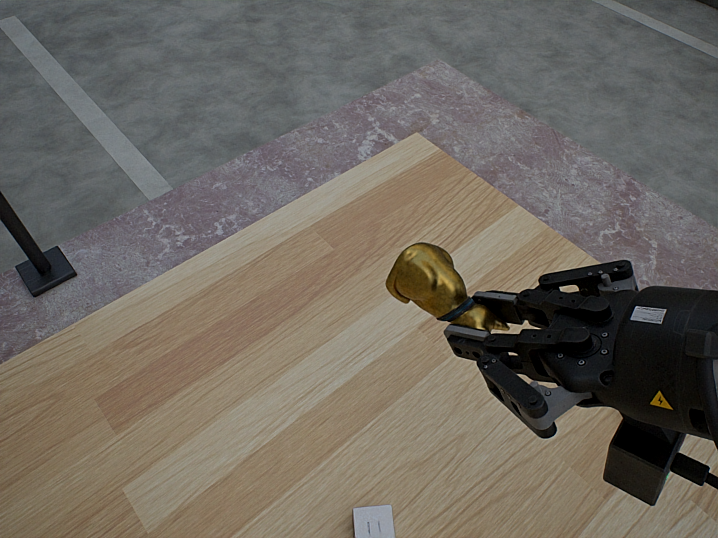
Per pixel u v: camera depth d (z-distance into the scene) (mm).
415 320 727
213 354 687
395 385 668
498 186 892
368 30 2866
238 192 866
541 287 378
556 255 804
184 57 2661
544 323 371
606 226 844
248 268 772
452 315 387
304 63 2660
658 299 279
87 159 2193
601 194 888
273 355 689
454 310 387
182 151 2239
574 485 601
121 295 739
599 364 297
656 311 273
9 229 673
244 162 910
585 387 293
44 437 617
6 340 692
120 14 2893
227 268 771
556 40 2859
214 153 2237
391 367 683
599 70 2697
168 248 792
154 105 2422
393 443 624
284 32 2830
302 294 748
